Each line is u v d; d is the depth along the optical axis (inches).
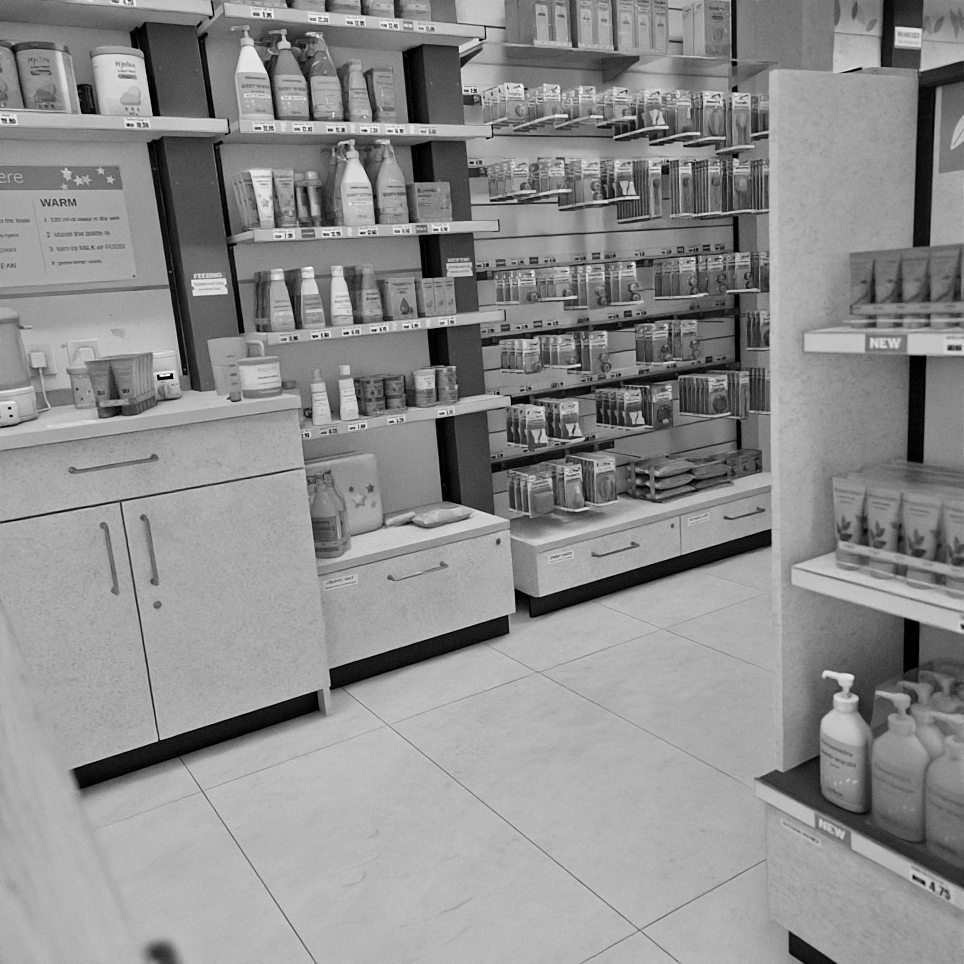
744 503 141.28
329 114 102.47
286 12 97.56
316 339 104.27
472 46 120.28
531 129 121.11
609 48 121.73
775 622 57.44
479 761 89.01
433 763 89.33
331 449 118.03
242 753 94.42
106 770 91.06
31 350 97.92
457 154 117.16
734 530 140.94
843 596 52.33
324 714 101.54
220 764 92.58
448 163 116.67
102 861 18.40
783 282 52.92
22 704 26.09
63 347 99.81
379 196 107.81
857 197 55.24
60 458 82.26
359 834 78.79
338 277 106.19
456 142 116.85
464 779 86.03
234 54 105.06
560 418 123.80
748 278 136.83
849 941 54.90
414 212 110.33
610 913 66.82
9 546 81.11
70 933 16.39
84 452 83.24
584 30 119.21
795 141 51.80
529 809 80.41
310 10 98.88
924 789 50.68
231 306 104.66
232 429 90.07
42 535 82.38
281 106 100.14
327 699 100.68
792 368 54.37
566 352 122.69
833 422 57.06
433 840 77.09
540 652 113.47
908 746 50.71
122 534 85.98
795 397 54.87
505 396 119.08
